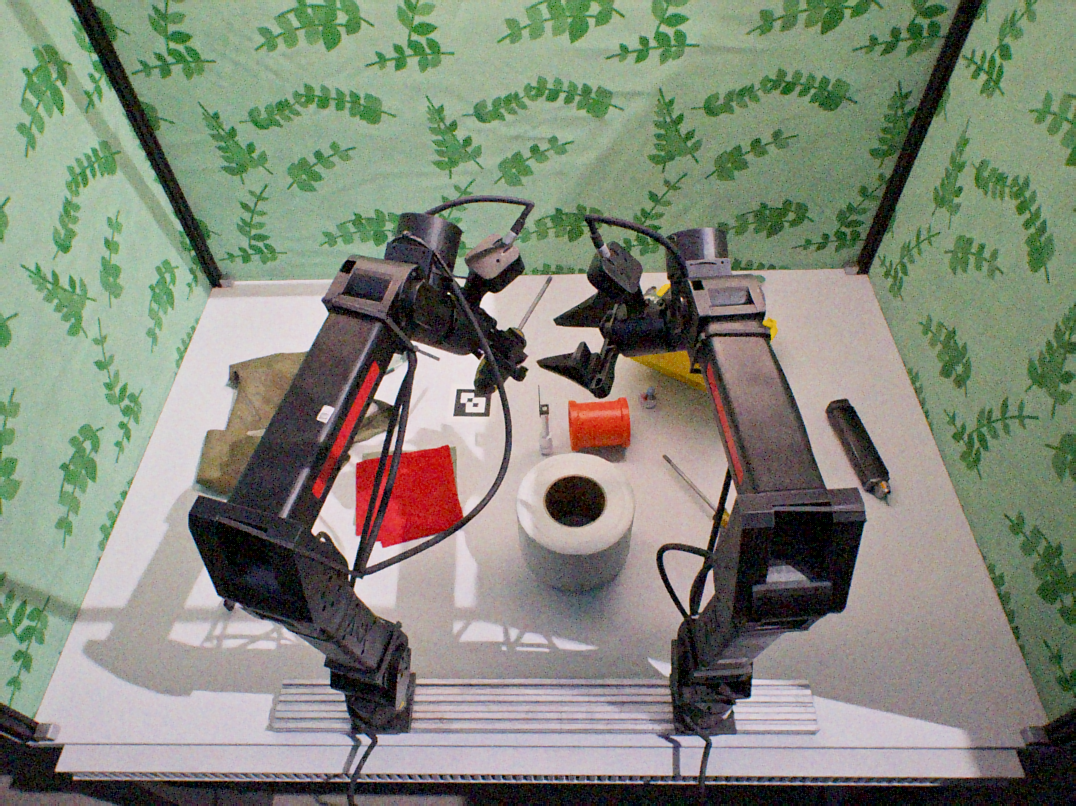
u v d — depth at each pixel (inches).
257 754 34.38
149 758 34.46
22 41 35.51
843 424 43.07
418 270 24.88
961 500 40.95
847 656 36.00
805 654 36.15
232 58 42.05
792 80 42.58
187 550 41.13
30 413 35.73
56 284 37.71
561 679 35.06
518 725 33.84
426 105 44.10
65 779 67.95
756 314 24.74
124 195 43.78
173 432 46.42
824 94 43.21
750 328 24.24
